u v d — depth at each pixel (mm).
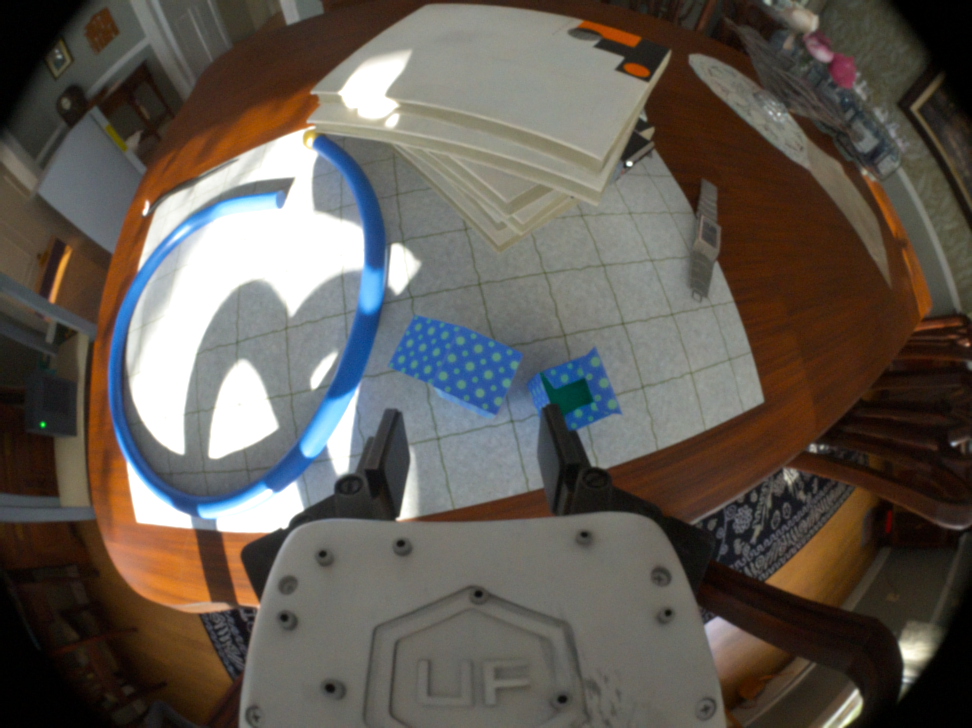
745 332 252
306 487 195
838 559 862
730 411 228
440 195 255
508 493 204
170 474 181
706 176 302
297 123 285
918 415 210
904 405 260
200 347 211
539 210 191
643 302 245
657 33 453
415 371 188
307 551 62
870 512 926
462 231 249
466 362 185
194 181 250
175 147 280
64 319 516
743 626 143
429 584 57
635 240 260
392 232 245
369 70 157
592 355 158
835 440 347
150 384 198
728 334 245
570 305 239
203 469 188
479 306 235
